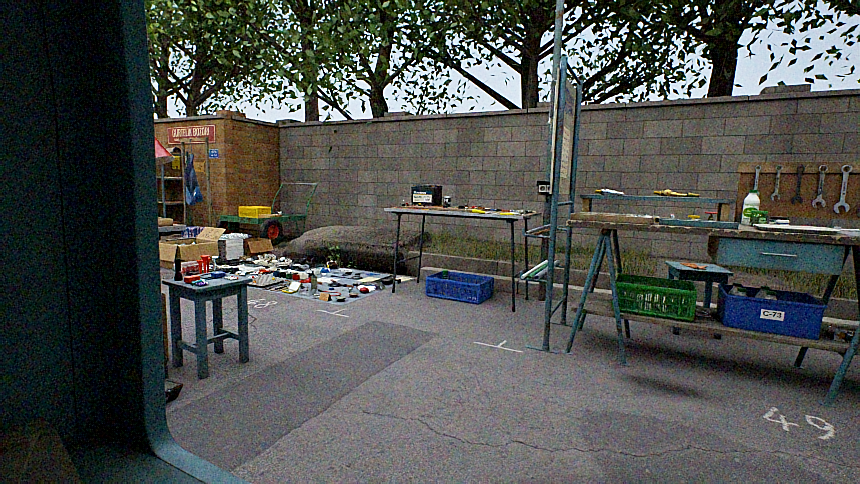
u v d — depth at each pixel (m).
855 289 3.515
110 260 0.611
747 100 4.606
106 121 0.585
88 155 0.597
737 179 4.689
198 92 11.105
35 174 0.558
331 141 7.287
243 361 2.228
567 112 2.598
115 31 0.541
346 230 5.797
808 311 2.027
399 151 6.675
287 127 7.728
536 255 4.674
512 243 3.233
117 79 0.558
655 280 2.551
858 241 1.809
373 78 6.934
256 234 7.587
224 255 5.003
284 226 8.014
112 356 0.630
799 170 2.296
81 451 0.609
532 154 5.710
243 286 2.187
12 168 0.537
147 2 9.555
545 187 3.448
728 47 5.336
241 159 7.183
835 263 1.859
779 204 2.369
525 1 5.351
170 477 0.561
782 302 2.061
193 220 7.280
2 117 0.525
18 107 0.537
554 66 3.378
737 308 2.158
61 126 0.577
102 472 0.567
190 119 7.166
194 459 0.598
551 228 2.421
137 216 0.576
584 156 5.406
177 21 9.144
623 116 5.153
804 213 2.322
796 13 4.870
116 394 0.636
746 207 2.328
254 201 7.489
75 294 0.607
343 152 7.190
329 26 5.734
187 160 7.286
